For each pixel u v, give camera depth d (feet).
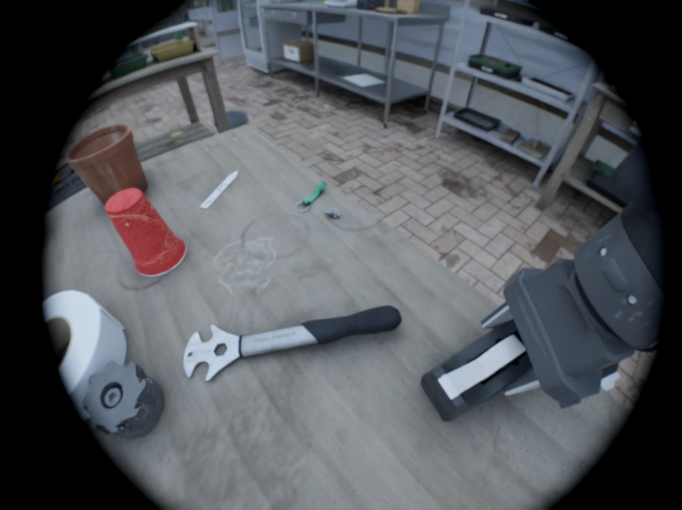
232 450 0.802
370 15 6.403
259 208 1.555
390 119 8.710
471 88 7.653
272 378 0.959
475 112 7.574
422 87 8.747
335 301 1.175
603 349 0.526
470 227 5.450
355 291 1.212
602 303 0.493
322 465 0.791
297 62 10.375
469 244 5.137
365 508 0.719
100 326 0.864
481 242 5.184
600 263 0.502
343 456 0.810
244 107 9.144
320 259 1.325
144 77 3.673
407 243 1.416
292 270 1.275
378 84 8.718
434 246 5.065
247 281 1.226
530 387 0.758
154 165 1.848
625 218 0.472
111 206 0.995
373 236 1.440
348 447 0.828
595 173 5.394
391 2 7.822
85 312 0.884
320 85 10.833
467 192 6.228
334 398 0.925
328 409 0.901
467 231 5.369
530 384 0.740
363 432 0.858
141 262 1.167
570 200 6.294
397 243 1.413
